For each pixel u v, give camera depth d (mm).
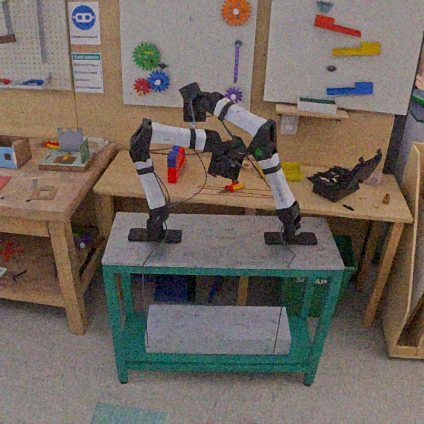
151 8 1919
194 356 1961
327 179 2007
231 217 1878
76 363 2073
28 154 2123
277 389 2001
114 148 2317
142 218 1847
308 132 2180
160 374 2049
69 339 2194
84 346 2163
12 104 2276
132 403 1909
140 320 2127
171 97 2136
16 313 2318
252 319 2023
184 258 1640
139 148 1493
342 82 1998
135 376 2032
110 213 2127
